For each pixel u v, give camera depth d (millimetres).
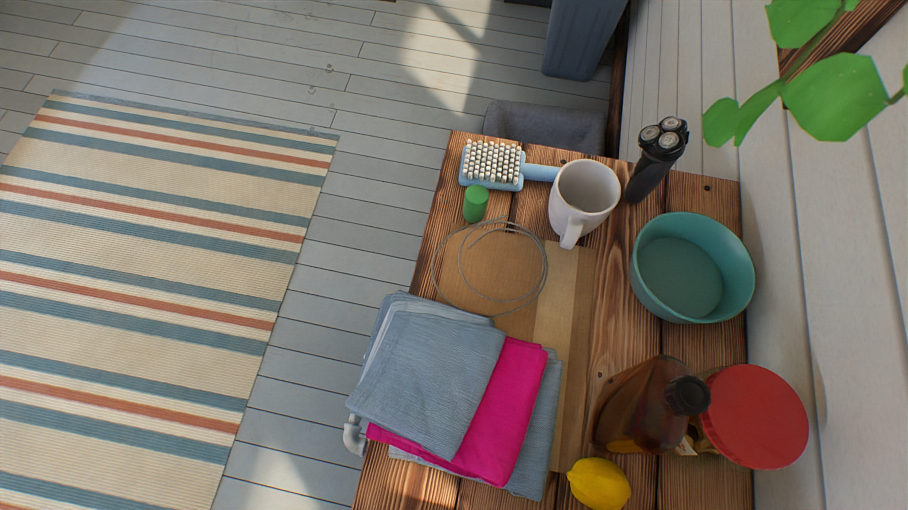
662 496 553
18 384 1360
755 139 714
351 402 585
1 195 1613
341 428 1325
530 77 1859
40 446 1294
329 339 1427
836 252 504
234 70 1858
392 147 1716
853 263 478
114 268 1508
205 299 1470
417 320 616
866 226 471
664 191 731
